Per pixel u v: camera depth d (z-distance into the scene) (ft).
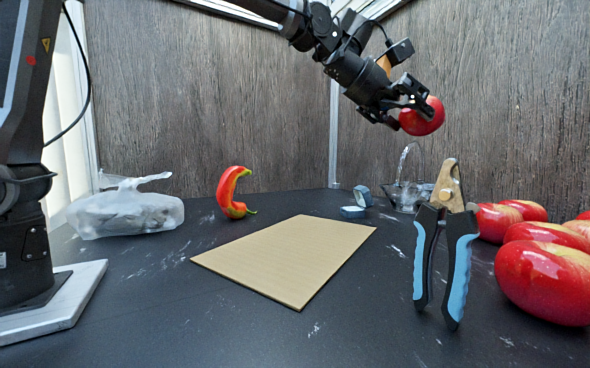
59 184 5.835
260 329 0.699
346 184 3.609
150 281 0.962
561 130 1.591
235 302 0.827
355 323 0.726
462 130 2.131
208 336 0.671
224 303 0.821
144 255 1.212
